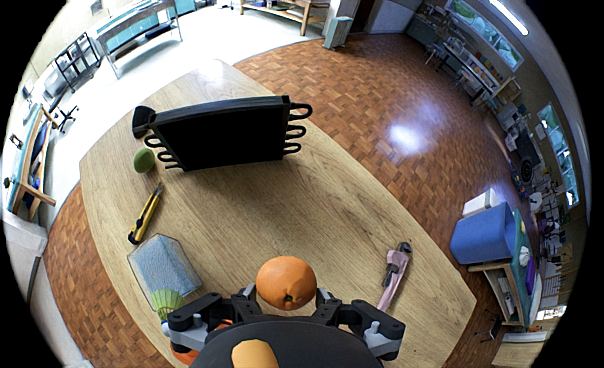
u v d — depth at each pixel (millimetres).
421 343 311
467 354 781
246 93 538
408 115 1836
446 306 361
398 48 2945
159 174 395
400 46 3075
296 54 1966
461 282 396
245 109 276
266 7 2285
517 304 607
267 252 373
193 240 355
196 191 397
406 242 406
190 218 371
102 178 352
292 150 452
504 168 2171
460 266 1207
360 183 470
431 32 3208
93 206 316
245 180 426
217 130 313
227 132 322
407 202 1364
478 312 1010
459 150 1840
